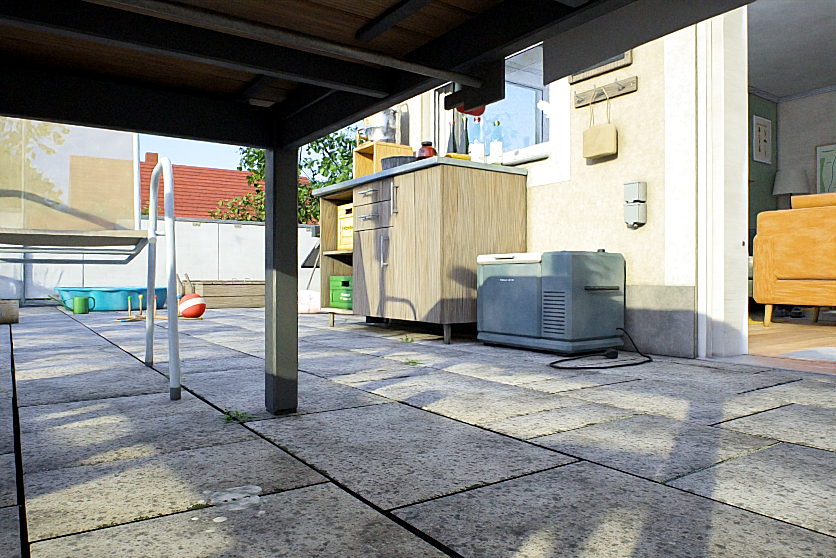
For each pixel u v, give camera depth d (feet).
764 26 16.817
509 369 6.647
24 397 4.963
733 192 7.690
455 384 5.694
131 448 3.515
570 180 9.191
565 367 6.644
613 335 8.066
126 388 5.411
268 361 4.438
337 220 12.611
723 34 7.558
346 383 5.764
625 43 2.415
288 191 4.416
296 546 2.243
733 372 6.434
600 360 7.373
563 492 2.815
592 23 2.554
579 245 9.046
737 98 7.753
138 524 2.429
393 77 3.113
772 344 9.153
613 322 8.062
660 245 7.924
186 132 4.046
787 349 8.497
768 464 3.230
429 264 9.127
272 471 3.114
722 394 5.203
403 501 2.703
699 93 7.516
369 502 2.726
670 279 7.798
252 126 4.309
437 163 8.923
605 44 2.499
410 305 9.550
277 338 4.369
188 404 4.753
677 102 7.715
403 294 9.718
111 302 17.731
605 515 2.539
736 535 2.333
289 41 2.156
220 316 15.630
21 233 4.659
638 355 7.858
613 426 4.073
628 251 8.333
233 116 4.230
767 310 12.438
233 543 2.264
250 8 2.599
